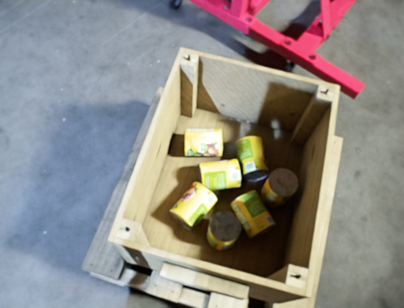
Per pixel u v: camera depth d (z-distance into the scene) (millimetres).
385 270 1115
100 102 1330
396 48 1488
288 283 683
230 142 1074
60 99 1331
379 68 1441
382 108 1362
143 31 1476
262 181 1027
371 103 1370
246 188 1017
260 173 986
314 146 928
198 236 957
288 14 1543
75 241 1121
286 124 1065
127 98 1341
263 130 1095
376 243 1149
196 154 1011
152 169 901
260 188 1018
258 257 940
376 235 1160
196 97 1066
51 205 1166
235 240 906
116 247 757
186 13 1525
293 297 729
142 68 1399
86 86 1357
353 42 1492
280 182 919
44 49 1424
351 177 1241
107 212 1035
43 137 1265
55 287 1063
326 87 872
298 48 1298
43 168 1217
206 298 965
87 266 972
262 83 929
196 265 692
